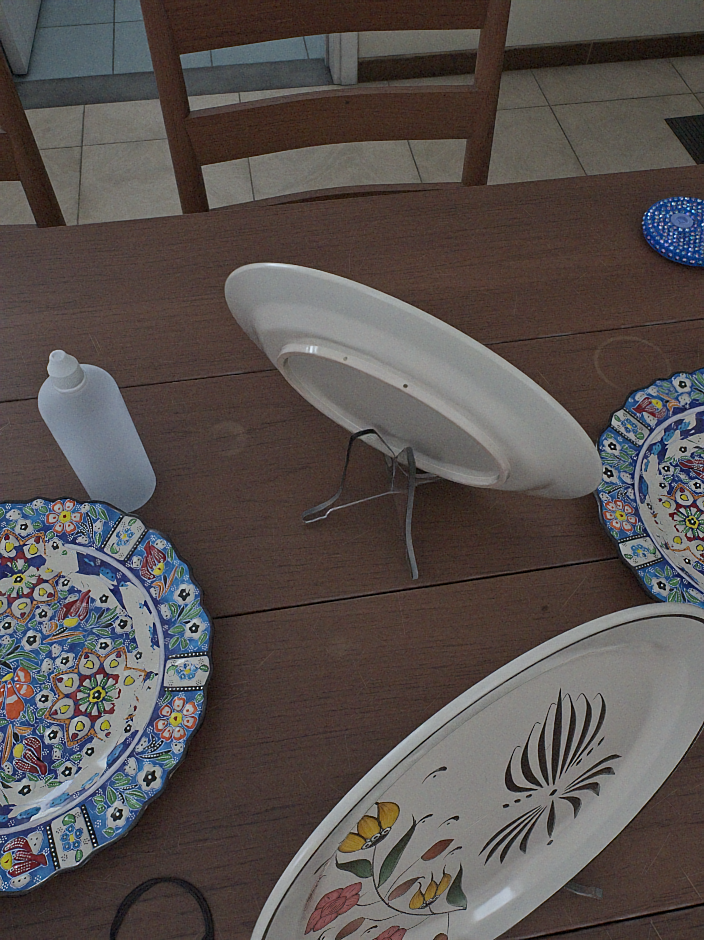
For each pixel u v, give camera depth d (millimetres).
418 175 1942
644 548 497
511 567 514
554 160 1983
